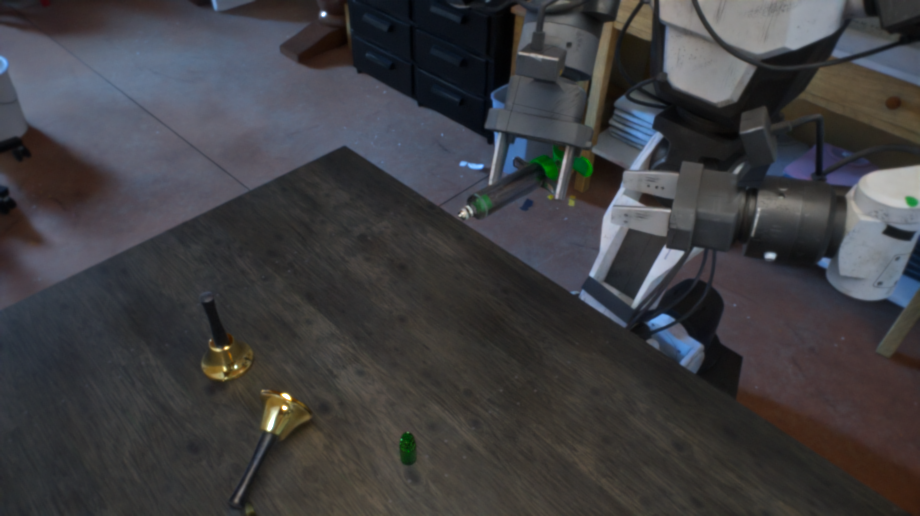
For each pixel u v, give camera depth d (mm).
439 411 924
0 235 2233
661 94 1050
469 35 2462
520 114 748
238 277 1102
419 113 2872
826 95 1716
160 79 3020
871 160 2299
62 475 839
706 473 867
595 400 945
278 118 2811
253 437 886
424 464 865
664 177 756
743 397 1842
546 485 848
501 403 937
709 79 954
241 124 2769
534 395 948
